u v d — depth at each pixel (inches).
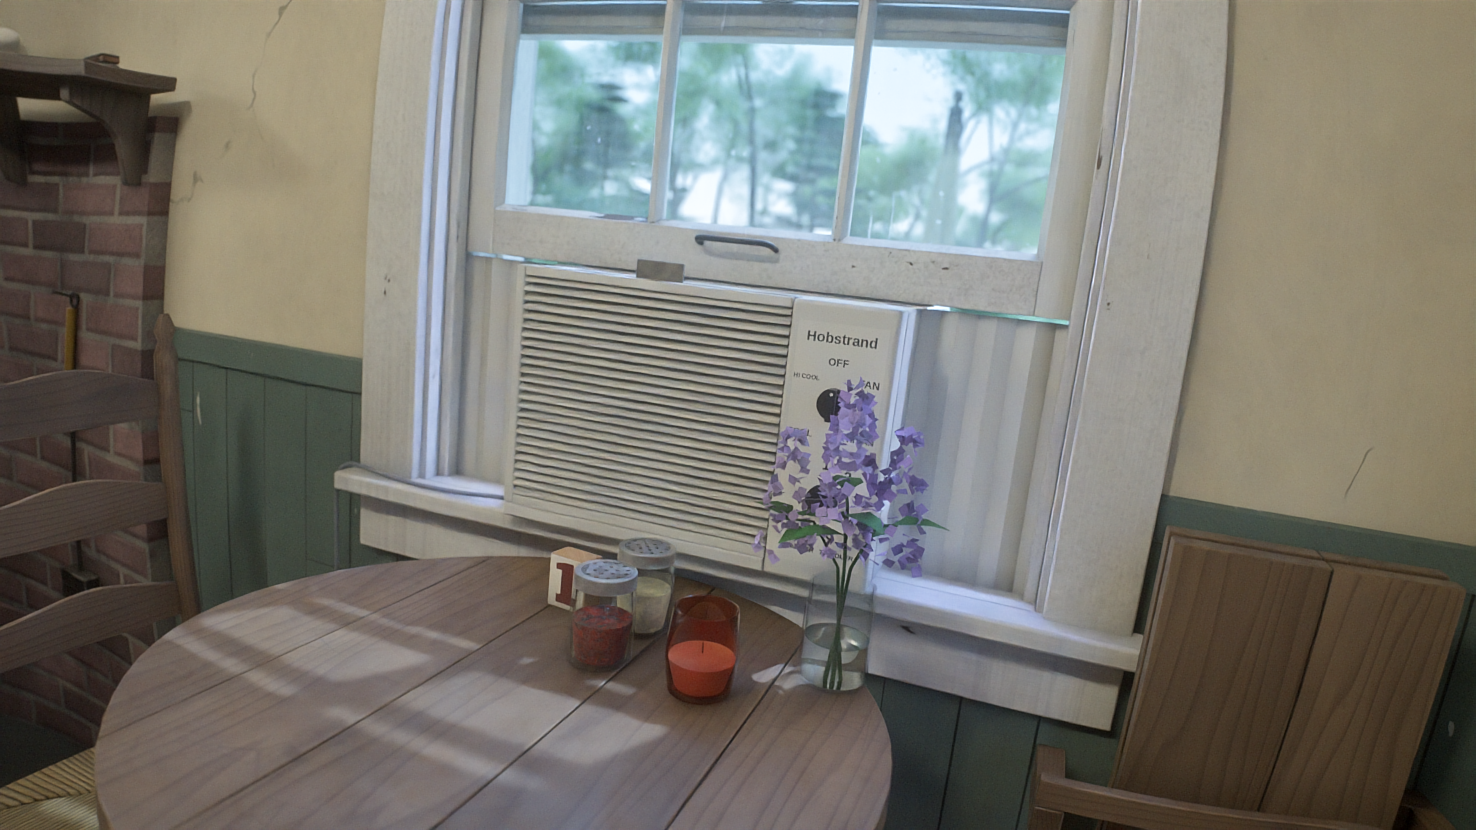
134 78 45.04
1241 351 33.60
